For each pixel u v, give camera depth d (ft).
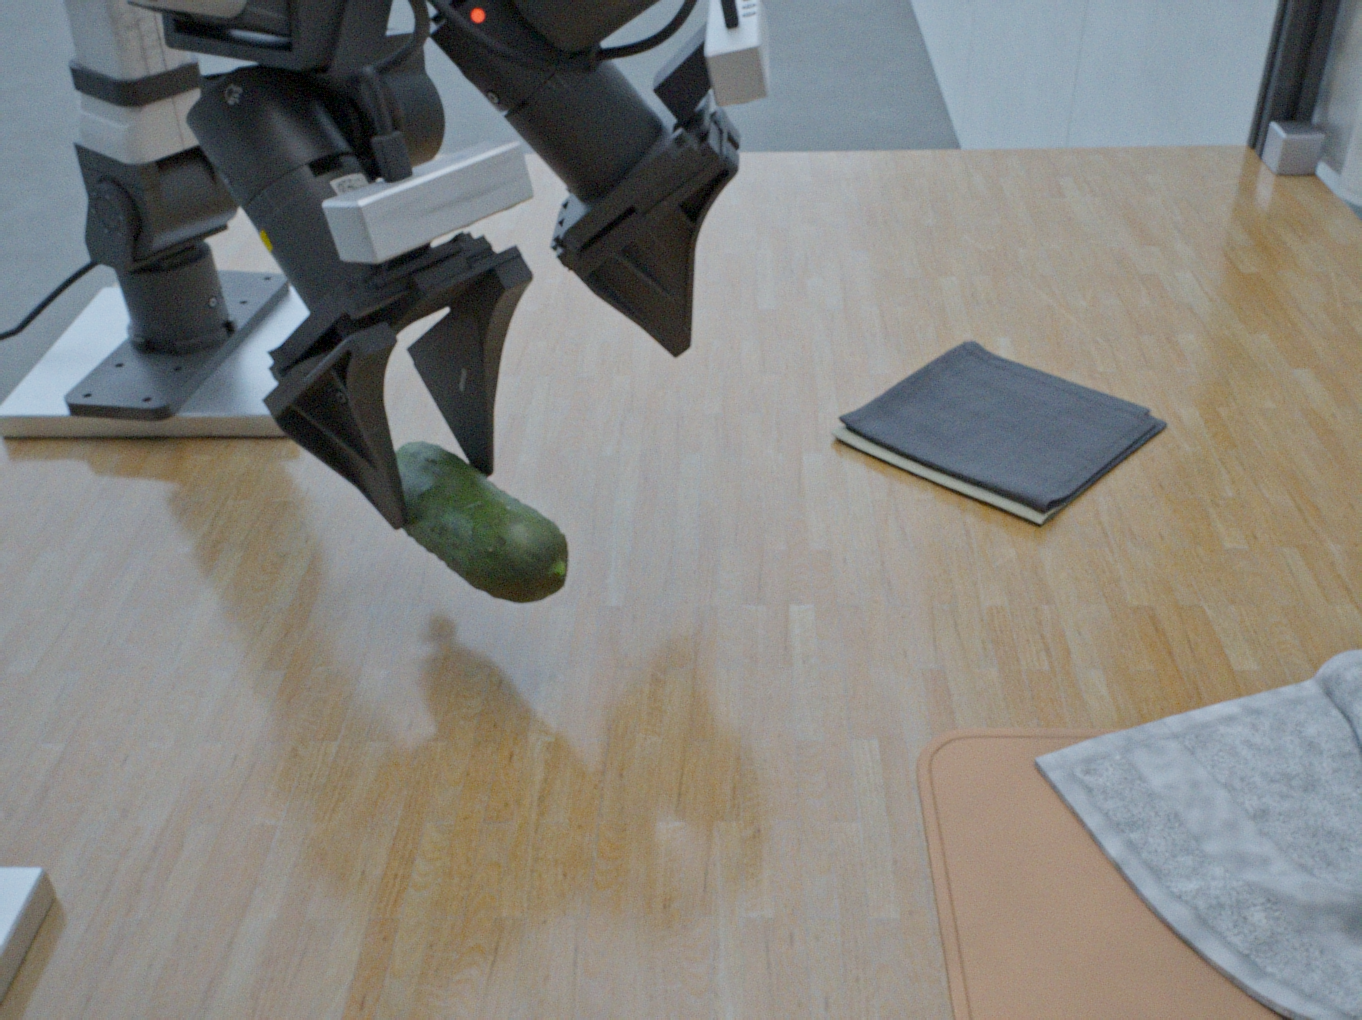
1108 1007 1.692
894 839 1.924
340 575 2.456
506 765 2.057
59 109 13.134
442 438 2.840
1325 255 3.490
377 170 2.091
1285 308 3.251
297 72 1.997
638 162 2.116
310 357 2.114
